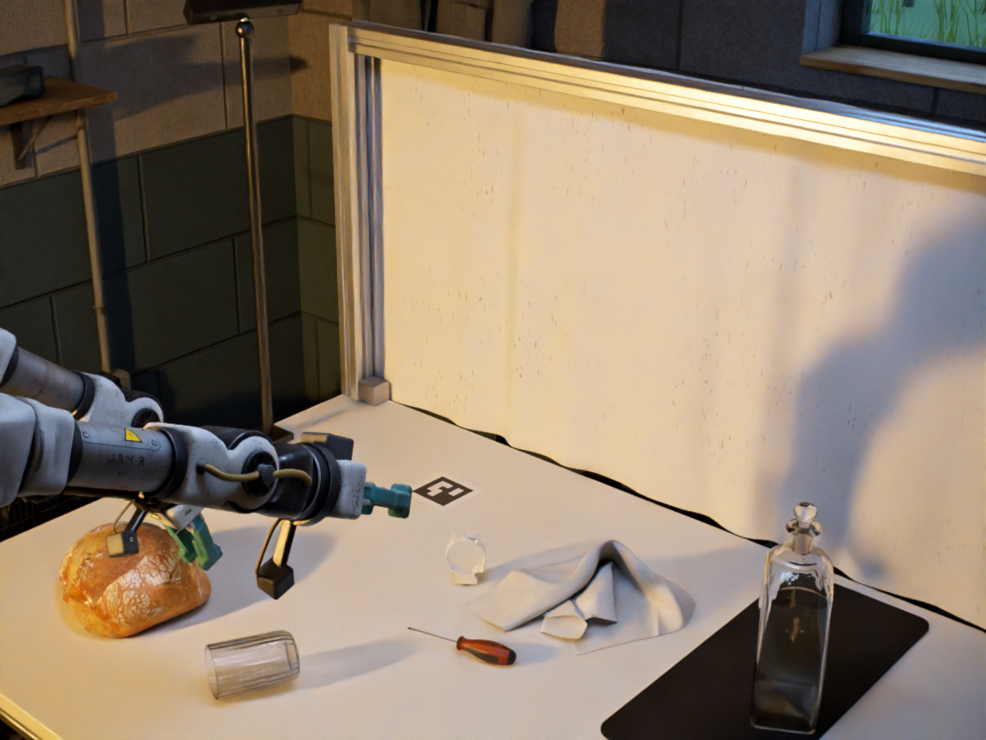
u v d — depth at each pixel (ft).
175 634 5.851
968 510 5.853
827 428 6.168
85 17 9.267
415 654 5.744
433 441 7.504
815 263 5.990
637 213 6.526
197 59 10.085
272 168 10.932
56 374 4.455
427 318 7.622
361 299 7.797
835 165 5.778
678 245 6.401
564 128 6.640
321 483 3.785
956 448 5.805
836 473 6.224
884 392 5.919
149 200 10.084
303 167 11.050
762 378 6.293
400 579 6.261
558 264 6.920
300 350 11.716
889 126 5.382
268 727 5.303
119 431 3.279
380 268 7.729
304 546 6.508
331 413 7.803
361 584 6.220
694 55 8.525
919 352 5.753
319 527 6.668
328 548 6.495
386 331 7.837
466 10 9.110
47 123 8.824
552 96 6.616
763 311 6.187
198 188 10.408
